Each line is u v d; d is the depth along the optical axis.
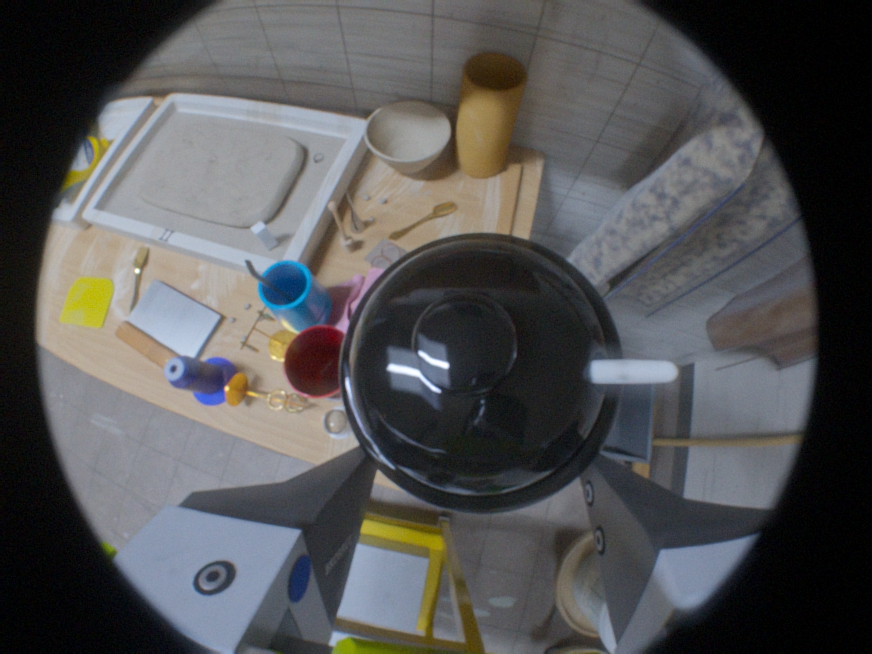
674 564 0.054
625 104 0.475
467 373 0.072
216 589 0.053
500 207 0.555
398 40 0.481
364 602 0.825
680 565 0.053
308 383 0.428
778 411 0.817
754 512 0.063
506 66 0.459
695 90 0.409
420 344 0.076
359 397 0.095
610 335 0.096
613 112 0.494
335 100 0.621
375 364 0.092
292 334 0.493
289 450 0.447
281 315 0.410
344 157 0.538
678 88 0.418
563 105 0.512
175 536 0.065
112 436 1.239
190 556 0.060
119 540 1.110
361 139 0.556
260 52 0.545
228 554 0.061
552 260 0.105
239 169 0.534
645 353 1.339
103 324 0.499
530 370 0.082
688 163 0.379
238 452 1.237
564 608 0.980
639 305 1.013
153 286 0.508
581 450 0.091
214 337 0.494
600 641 1.035
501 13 0.406
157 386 0.470
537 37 0.424
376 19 0.455
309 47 0.522
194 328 0.487
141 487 1.183
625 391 1.287
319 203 0.510
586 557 1.029
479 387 0.072
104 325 0.498
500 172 0.589
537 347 0.083
